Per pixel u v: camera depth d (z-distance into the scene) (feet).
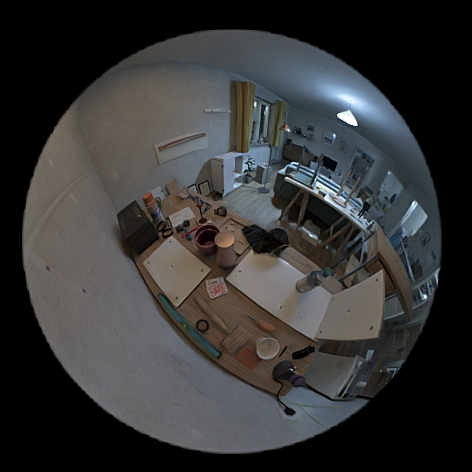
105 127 1.056
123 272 1.279
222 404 0.357
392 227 4.936
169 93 1.750
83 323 0.185
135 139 2.385
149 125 2.391
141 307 1.087
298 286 1.606
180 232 2.455
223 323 1.422
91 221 0.934
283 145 11.830
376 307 0.469
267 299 1.657
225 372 1.048
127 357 0.316
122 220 1.905
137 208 2.106
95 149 1.285
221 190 6.955
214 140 5.246
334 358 1.518
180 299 1.624
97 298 0.464
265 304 1.613
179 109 2.678
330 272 1.075
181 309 1.583
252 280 1.839
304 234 5.429
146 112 1.860
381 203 11.529
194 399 0.314
